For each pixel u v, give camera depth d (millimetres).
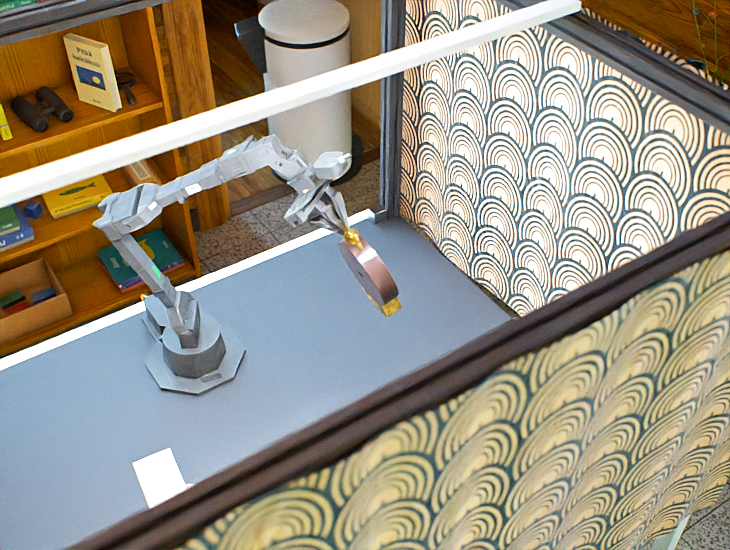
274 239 3360
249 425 1787
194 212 3332
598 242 1667
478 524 1083
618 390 1082
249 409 1817
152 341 1962
